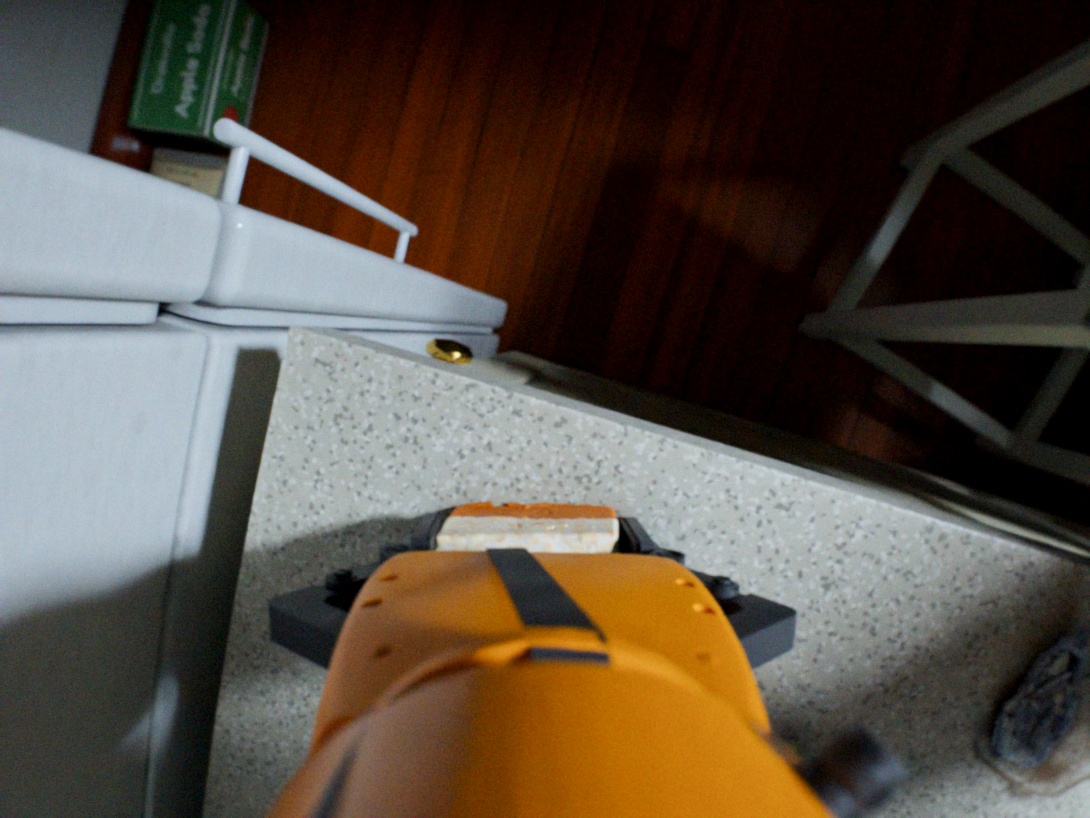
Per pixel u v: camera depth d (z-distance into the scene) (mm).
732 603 195
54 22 880
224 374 309
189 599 334
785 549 261
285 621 178
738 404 1140
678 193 1105
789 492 258
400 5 1119
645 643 125
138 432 255
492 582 158
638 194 1113
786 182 1079
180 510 309
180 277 254
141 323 265
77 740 259
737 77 1065
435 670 97
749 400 1137
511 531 241
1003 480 1095
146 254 229
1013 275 1047
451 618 135
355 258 425
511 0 1094
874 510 254
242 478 358
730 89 1069
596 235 1132
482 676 75
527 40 1100
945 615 256
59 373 203
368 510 282
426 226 1168
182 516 310
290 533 288
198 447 305
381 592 156
